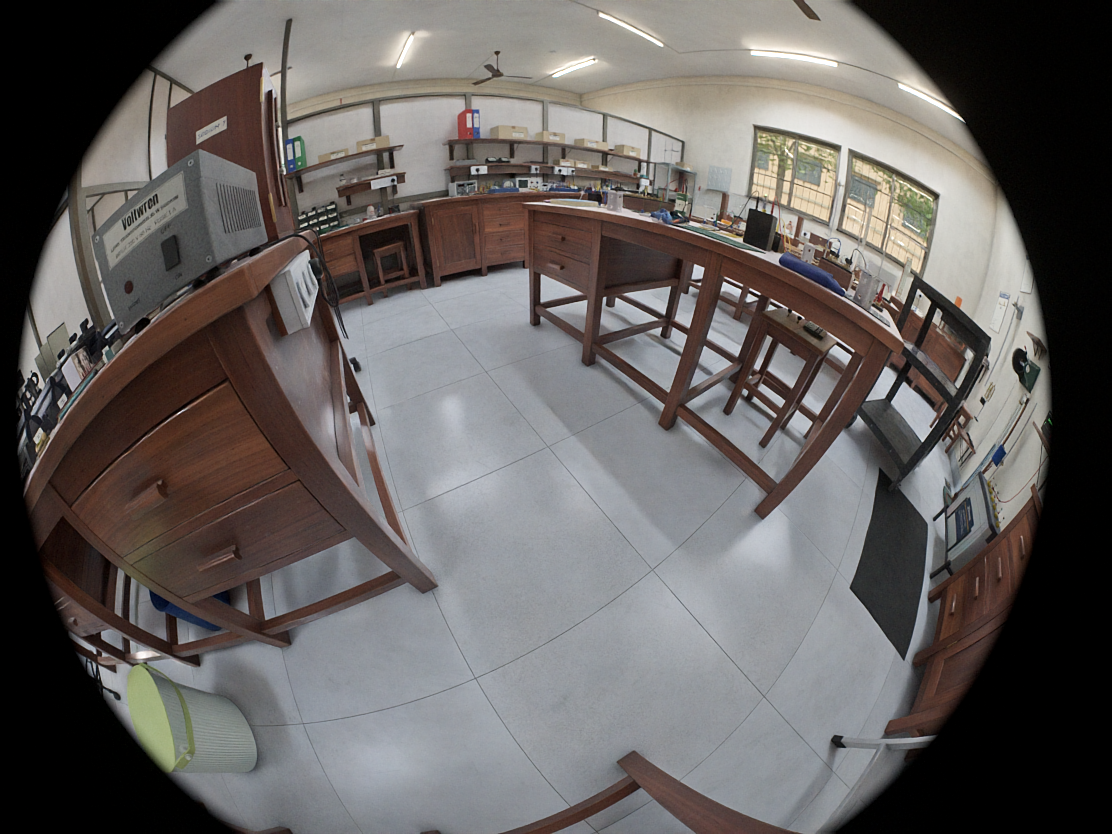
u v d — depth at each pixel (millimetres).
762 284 635
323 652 532
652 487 1007
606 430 1224
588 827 189
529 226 1517
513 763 368
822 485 921
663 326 1755
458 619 679
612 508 952
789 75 1046
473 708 488
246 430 246
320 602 545
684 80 2502
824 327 510
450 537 874
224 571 289
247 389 226
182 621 370
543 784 316
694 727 393
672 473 1048
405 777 291
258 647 464
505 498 988
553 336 1827
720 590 696
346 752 305
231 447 239
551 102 2313
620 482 1030
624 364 1335
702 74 2149
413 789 264
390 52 1709
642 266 1391
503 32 1723
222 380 204
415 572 632
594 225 1110
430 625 658
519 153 2675
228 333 185
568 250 1330
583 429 1230
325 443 365
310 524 375
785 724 292
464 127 2034
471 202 2286
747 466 891
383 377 1529
